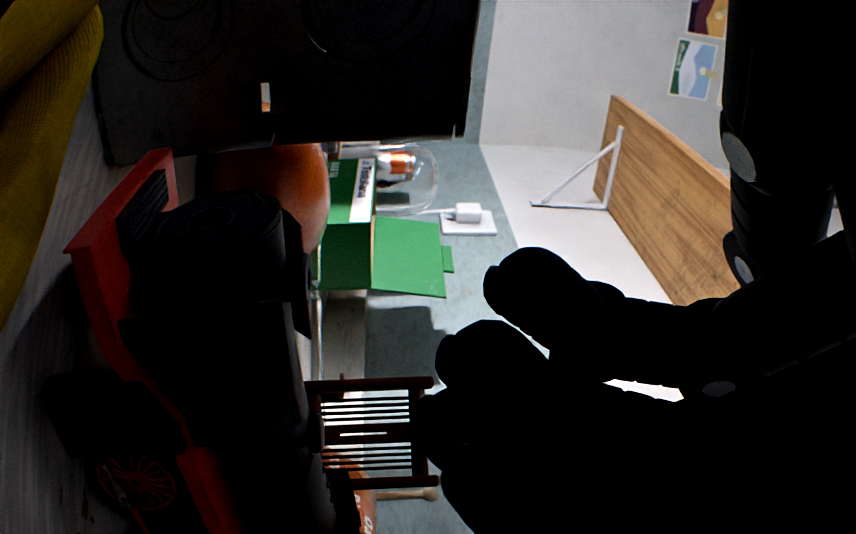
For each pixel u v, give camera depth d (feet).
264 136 0.401
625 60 3.829
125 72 0.312
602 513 0.345
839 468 0.317
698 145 4.427
